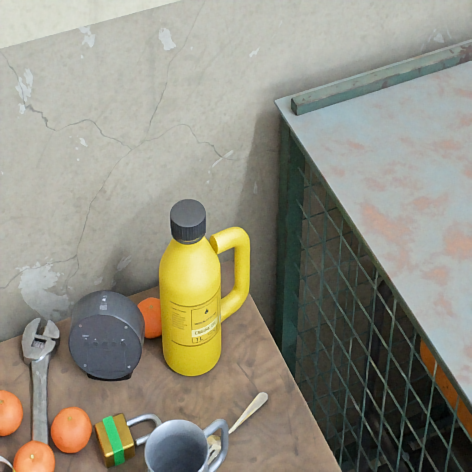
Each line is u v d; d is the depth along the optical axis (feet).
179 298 4.395
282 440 4.429
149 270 5.118
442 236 4.132
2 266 4.714
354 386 6.348
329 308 5.864
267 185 5.167
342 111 4.689
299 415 4.519
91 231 4.833
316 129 4.599
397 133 4.581
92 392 4.603
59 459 4.361
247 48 4.678
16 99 4.300
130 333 4.476
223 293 5.015
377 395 6.249
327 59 4.914
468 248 4.086
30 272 4.802
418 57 4.981
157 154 4.767
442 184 4.348
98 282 5.014
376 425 5.650
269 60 4.767
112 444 4.317
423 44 5.131
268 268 5.479
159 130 4.702
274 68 4.804
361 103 4.730
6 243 4.658
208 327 4.519
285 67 4.829
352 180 4.364
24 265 4.766
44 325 5.007
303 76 4.904
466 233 4.145
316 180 5.296
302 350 5.369
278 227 5.194
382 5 4.889
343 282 5.800
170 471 4.235
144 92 4.559
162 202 4.929
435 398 6.801
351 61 4.985
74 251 4.851
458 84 4.831
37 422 4.451
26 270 4.786
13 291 4.816
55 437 4.333
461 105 4.721
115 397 4.584
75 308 4.537
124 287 5.104
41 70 4.281
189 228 4.260
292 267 5.258
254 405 4.543
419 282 3.959
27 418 4.505
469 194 4.305
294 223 5.100
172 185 4.901
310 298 5.749
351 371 6.256
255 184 5.128
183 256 4.346
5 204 4.547
